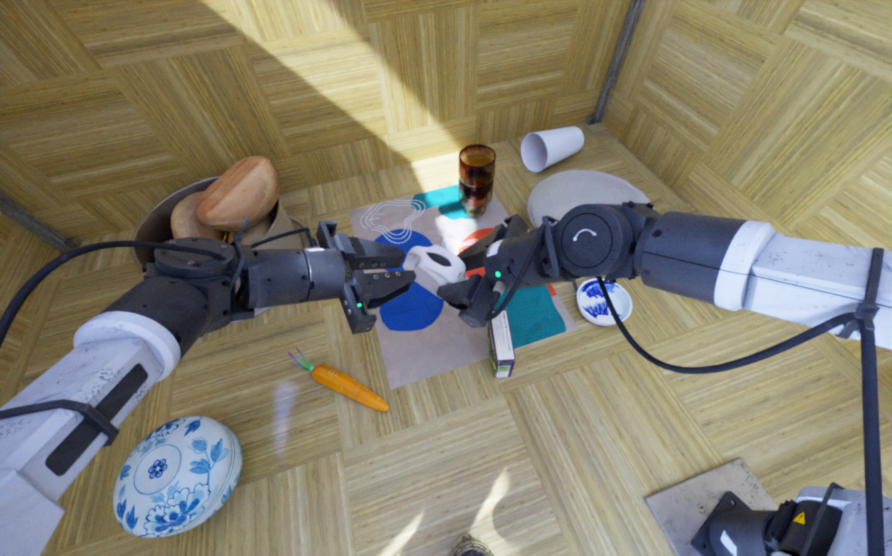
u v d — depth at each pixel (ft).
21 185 2.114
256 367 1.890
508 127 2.892
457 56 2.320
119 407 0.655
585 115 3.046
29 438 0.521
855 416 1.623
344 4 1.916
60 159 2.071
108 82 1.863
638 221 0.826
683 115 2.320
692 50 2.144
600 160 2.783
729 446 1.573
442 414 1.707
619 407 1.691
